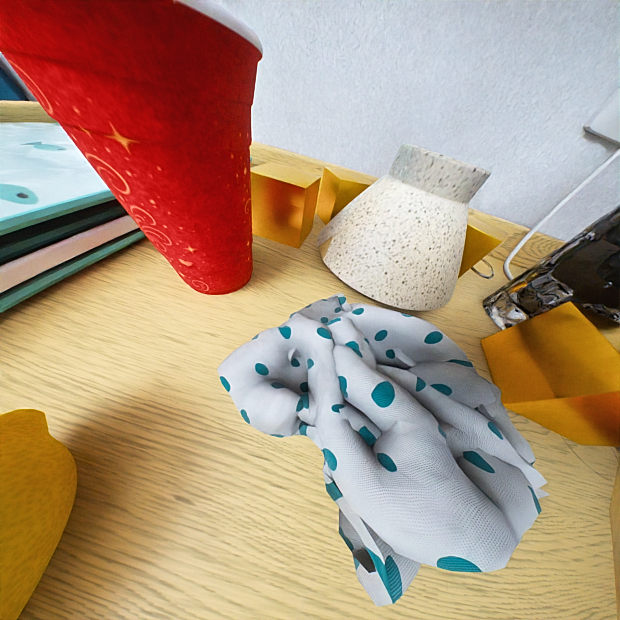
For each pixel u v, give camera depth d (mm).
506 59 152
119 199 61
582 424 82
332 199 191
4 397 61
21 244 82
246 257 105
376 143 223
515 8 131
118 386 71
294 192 130
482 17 139
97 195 96
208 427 69
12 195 76
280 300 121
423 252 103
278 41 175
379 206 108
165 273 116
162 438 64
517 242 250
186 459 62
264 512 57
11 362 68
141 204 59
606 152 178
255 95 212
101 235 104
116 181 53
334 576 51
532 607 53
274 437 71
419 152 89
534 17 132
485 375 115
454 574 56
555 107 165
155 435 64
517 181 217
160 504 53
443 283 115
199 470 60
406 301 115
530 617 52
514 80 160
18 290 79
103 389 69
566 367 80
